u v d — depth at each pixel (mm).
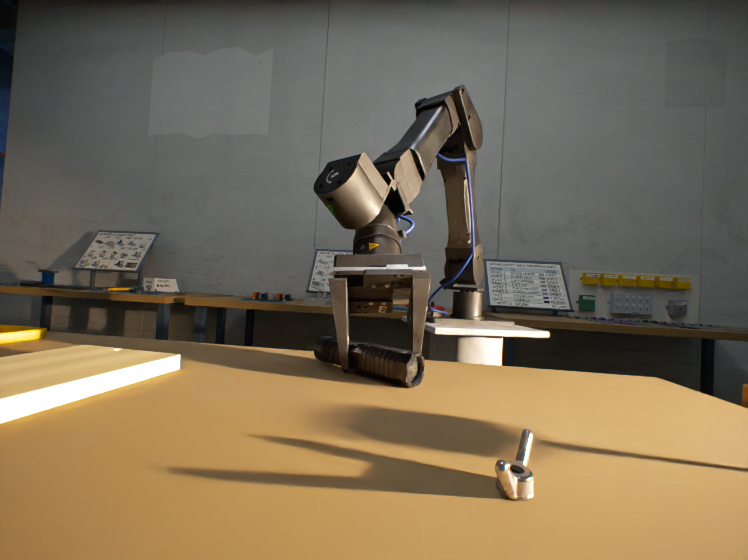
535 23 2158
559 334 2082
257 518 132
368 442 203
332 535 125
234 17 2352
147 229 2361
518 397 311
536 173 2127
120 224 2382
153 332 2332
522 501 153
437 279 2163
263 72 2319
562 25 2141
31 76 2487
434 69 2209
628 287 1838
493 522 138
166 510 134
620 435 236
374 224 406
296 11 2311
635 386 378
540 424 248
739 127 2025
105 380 264
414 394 303
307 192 2262
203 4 2377
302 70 2293
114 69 2426
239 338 2273
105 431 198
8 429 193
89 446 180
